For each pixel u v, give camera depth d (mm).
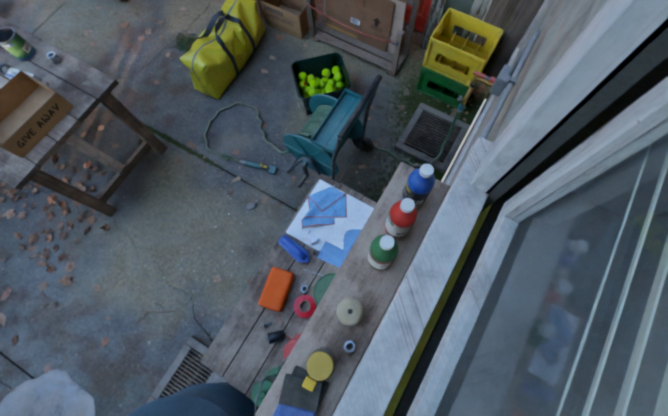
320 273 1512
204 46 2548
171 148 2663
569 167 515
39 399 2131
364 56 2840
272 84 2833
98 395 2135
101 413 2104
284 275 1462
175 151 2655
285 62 2900
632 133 407
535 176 1122
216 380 1786
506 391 929
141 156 2495
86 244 2436
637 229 1044
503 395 926
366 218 1585
